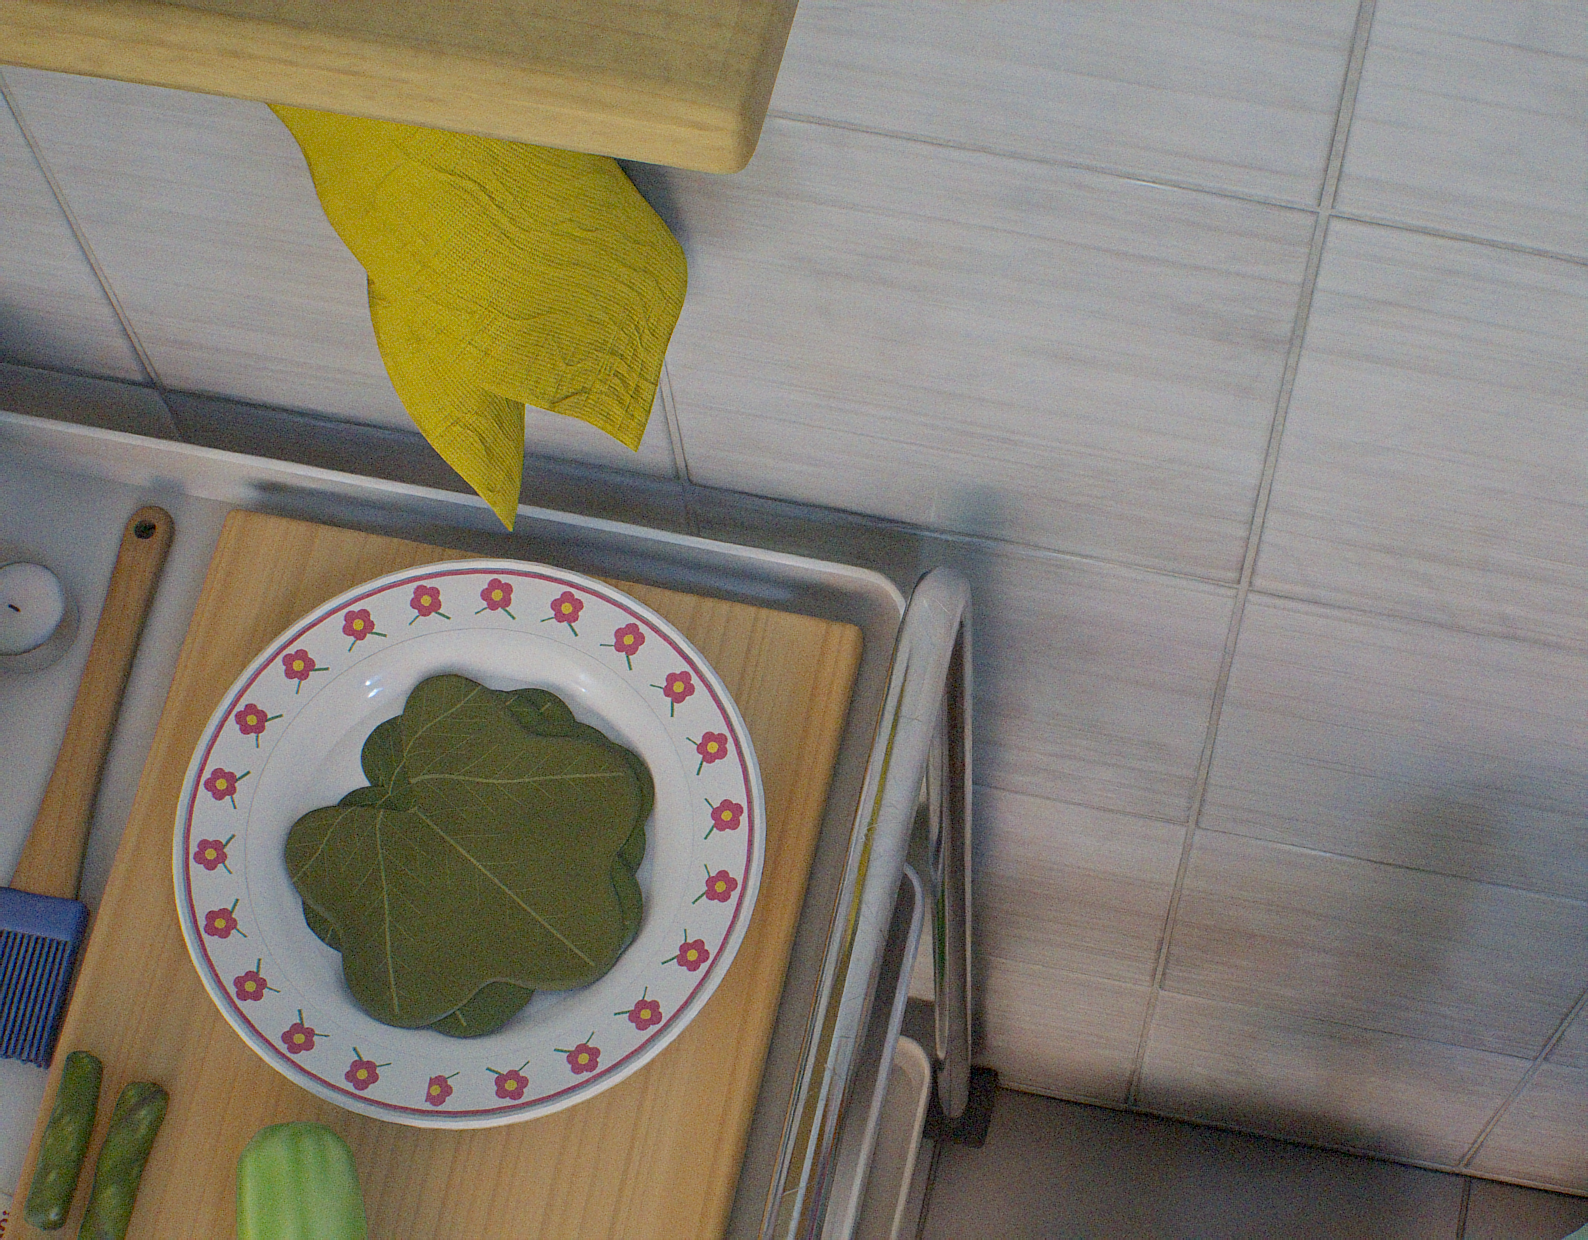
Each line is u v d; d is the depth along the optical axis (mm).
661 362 849
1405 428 869
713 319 892
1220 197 772
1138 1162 1700
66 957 941
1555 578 942
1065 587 1028
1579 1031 1393
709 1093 923
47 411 1058
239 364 988
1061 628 1063
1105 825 1251
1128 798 1215
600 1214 907
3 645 978
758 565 992
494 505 828
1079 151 764
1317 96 718
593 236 767
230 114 828
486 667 969
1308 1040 1496
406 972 928
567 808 951
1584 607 958
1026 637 1077
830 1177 862
